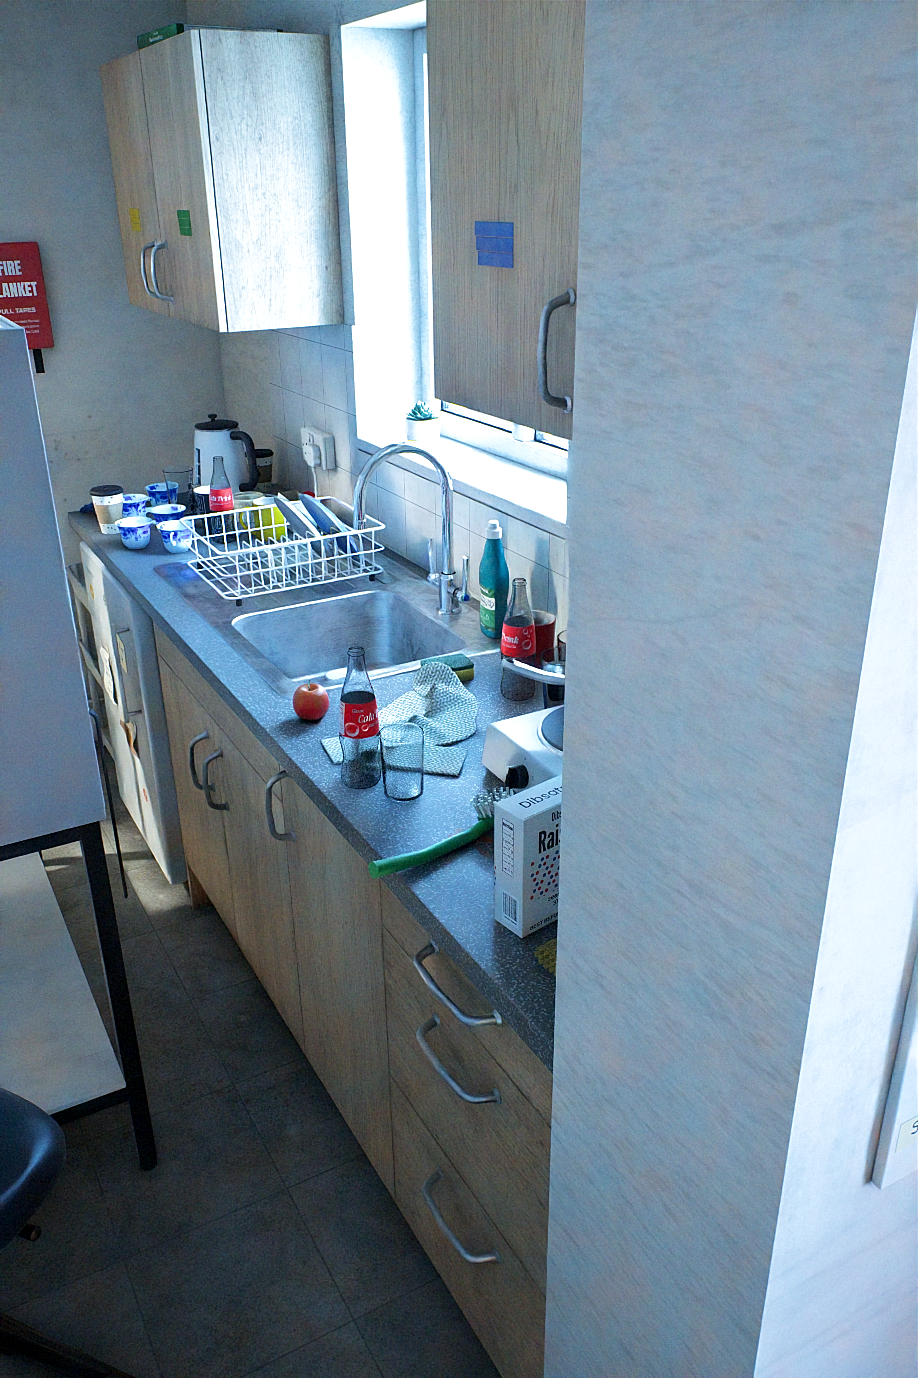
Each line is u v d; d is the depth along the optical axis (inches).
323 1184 82.10
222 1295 73.99
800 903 29.01
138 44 103.66
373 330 103.82
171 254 107.12
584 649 35.43
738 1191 34.39
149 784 112.82
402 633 93.39
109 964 75.32
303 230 99.72
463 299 61.44
